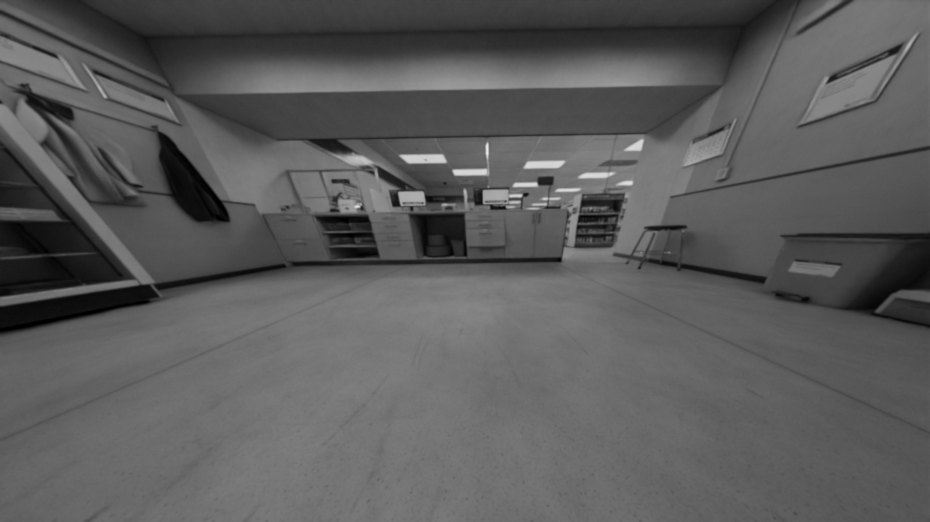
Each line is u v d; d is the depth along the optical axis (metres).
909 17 0.864
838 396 0.441
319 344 0.685
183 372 0.555
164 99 1.491
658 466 0.316
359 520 0.262
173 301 1.172
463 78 1.510
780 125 1.248
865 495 0.278
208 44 1.424
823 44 1.083
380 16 1.301
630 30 1.405
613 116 1.937
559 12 1.295
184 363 0.594
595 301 1.055
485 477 0.306
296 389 0.487
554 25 1.376
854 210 1.006
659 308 0.947
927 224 0.841
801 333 0.704
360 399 0.454
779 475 0.302
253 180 2.056
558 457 0.331
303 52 1.444
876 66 0.937
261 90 1.534
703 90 1.594
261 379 0.523
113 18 1.286
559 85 1.531
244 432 0.382
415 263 2.438
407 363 0.577
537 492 0.287
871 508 0.265
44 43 1.090
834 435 0.359
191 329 0.812
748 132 1.400
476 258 2.344
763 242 1.340
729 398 0.440
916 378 0.489
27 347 0.697
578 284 1.394
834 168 1.060
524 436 0.366
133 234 1.347
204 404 0.448
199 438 0.372
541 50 1.446
